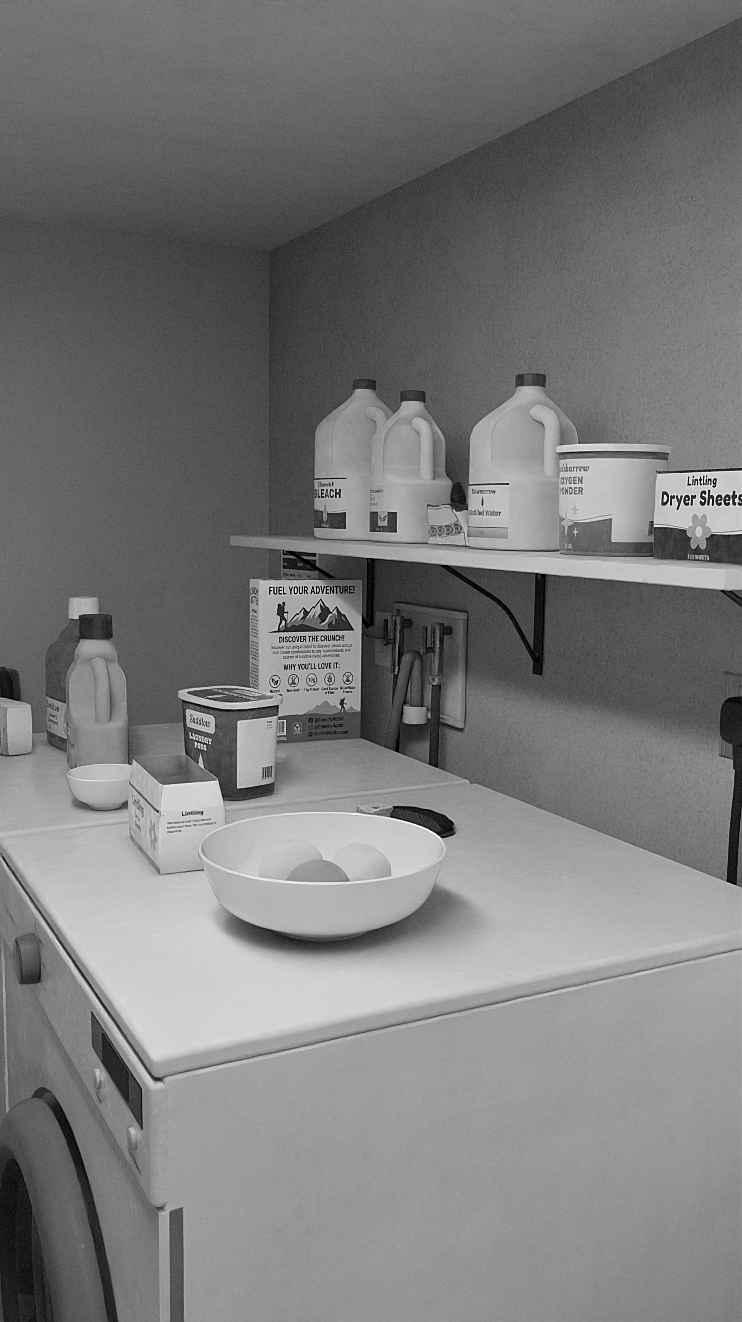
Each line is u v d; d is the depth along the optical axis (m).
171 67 1.651
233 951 1.135
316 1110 0.992
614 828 1.752
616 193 1.682
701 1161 1.221
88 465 2.670
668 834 1.646
